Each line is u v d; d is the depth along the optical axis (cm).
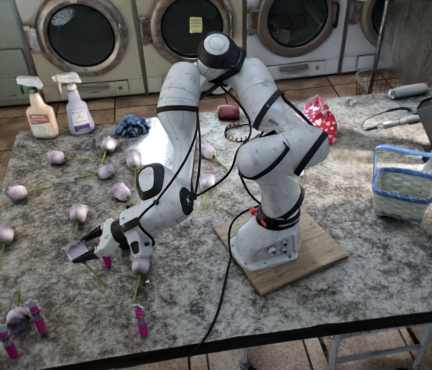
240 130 205.0
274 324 132.7
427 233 156.5
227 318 134.5
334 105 217.3
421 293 139.1
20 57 377.3
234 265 148.8
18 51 374.4
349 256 150.1
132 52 388.0
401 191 165.9
